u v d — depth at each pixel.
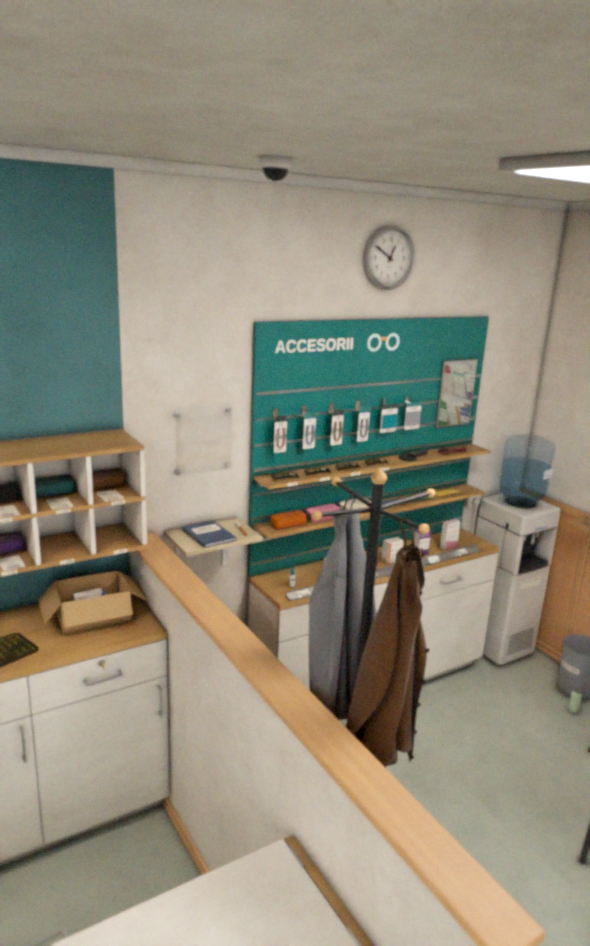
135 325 2.724
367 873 1.676
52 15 0.844
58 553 2.639
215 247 2.798
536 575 4.039
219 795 2.467
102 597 2.667
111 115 1.591
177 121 1.631
